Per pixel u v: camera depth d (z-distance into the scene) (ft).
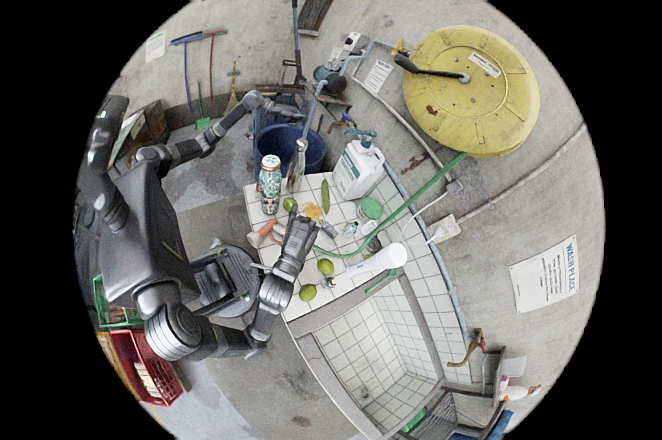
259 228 1.793
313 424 2.086
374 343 2.581
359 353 2.395
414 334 2.171
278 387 2.519
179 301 0.524
